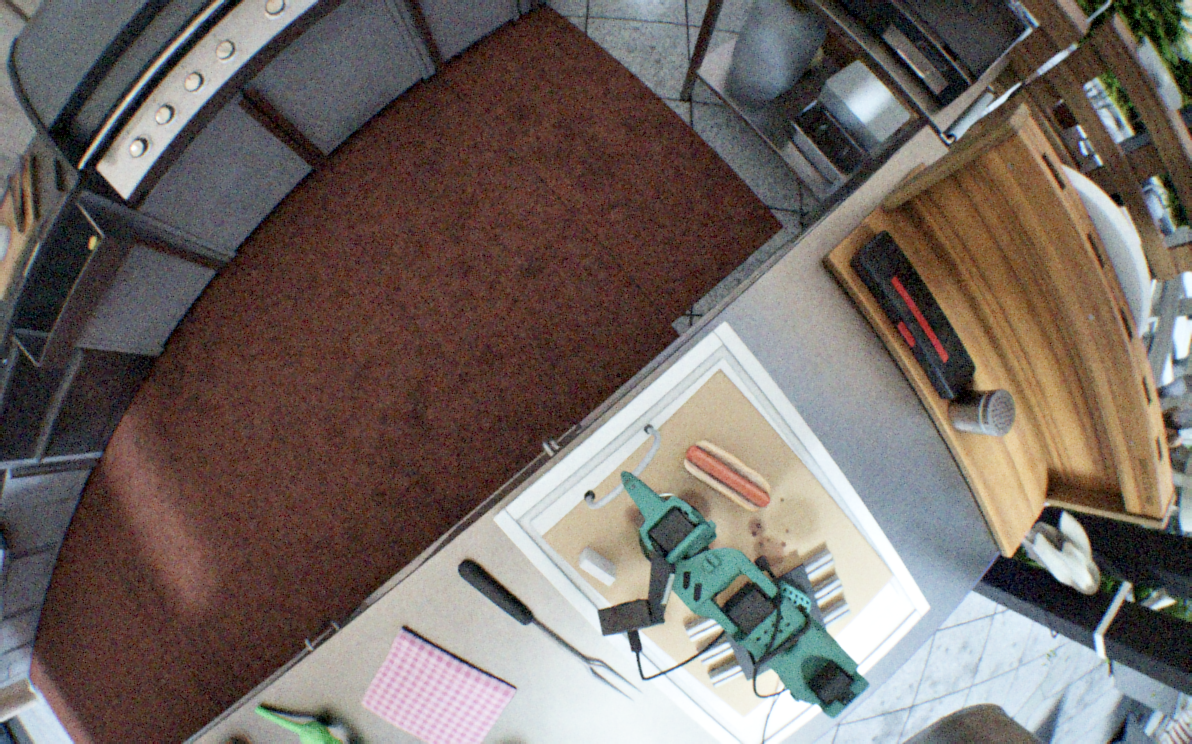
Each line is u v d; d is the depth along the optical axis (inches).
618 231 61.04
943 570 25.57
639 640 13.94
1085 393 18.34
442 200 61.11
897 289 23.66
